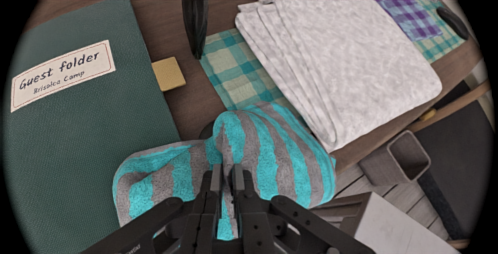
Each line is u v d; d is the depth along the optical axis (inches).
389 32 11.81
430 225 40.12
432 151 36.79
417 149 36.07
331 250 3.41
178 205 4.39
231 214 6.45
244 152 6.64
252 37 10.60
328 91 9.52
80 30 9.53
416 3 15.67
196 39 7.83
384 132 10.76
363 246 3.47
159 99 8.77
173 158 7.27
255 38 10.58
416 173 34.39
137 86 8.85
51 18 10.58
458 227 36.39
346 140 9.00
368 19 11.96
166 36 11.04
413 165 37.71
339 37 10.87
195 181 7.24
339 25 11.31
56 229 6.45
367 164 39.94
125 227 3.70
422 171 33.45
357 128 9.02
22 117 7.60
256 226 3.70
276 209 4.47
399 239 10.78
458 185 34.09
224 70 10.68
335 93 9.54
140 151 7.64
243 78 10.62
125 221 6.29
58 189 6.93
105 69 8.92
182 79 9.28
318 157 8.32
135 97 8.65
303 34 10.60
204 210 4.28
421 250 10.68
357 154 10.06
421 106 11.88
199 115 9.65
